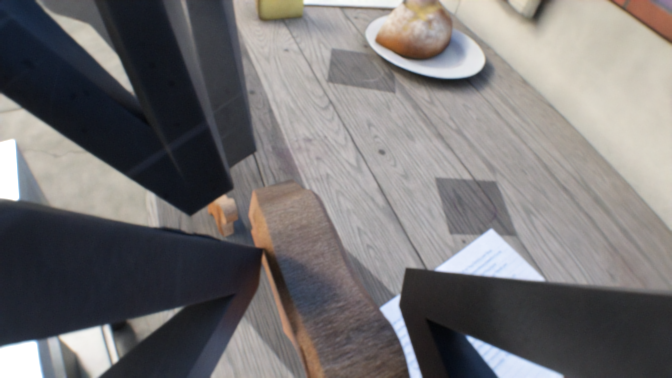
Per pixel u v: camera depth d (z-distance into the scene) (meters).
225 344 0.076
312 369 0.072
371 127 0.617
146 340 0.063
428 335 0.077
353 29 0.823
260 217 0.097
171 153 0.066
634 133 0.634
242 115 0.105
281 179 0.520
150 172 0.067
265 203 0.101
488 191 0.563
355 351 0.071
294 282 0.088
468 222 0.519
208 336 0.066
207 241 0.058
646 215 0.583
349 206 0.507
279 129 0.583
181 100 0.061
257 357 0.368
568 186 0.598
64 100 0.056
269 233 0.094
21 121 1.519
